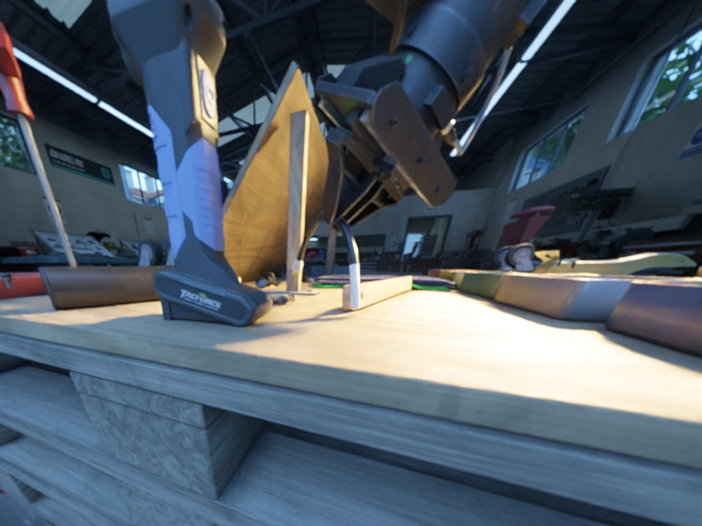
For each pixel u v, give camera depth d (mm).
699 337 117
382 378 100
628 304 153
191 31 122
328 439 287
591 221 2844
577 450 82
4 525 726
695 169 2150
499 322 191
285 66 4537
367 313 226
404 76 145
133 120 4389
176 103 135
